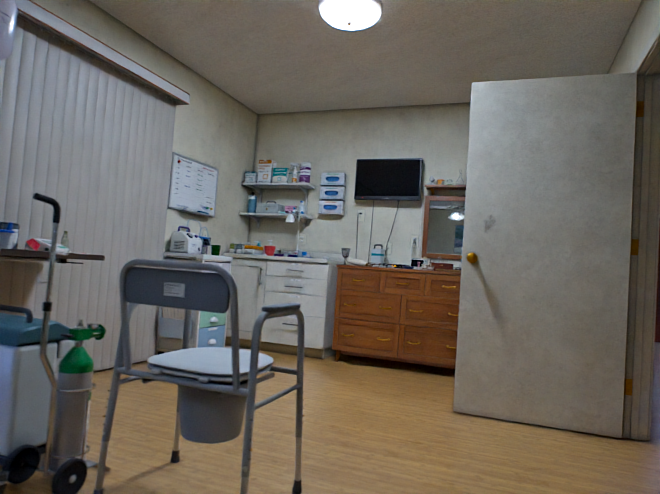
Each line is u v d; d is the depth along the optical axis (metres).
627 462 2.190
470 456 2.142
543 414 2.650
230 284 1.334
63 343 1.773
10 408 1.599
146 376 1.491
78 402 1.622
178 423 1.864
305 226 4.815
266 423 2.402
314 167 4.823
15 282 2.599
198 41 3.496
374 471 1.910
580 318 2.617
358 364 4.109
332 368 3.865
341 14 2.816
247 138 4.915
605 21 2.850
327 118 4.809
